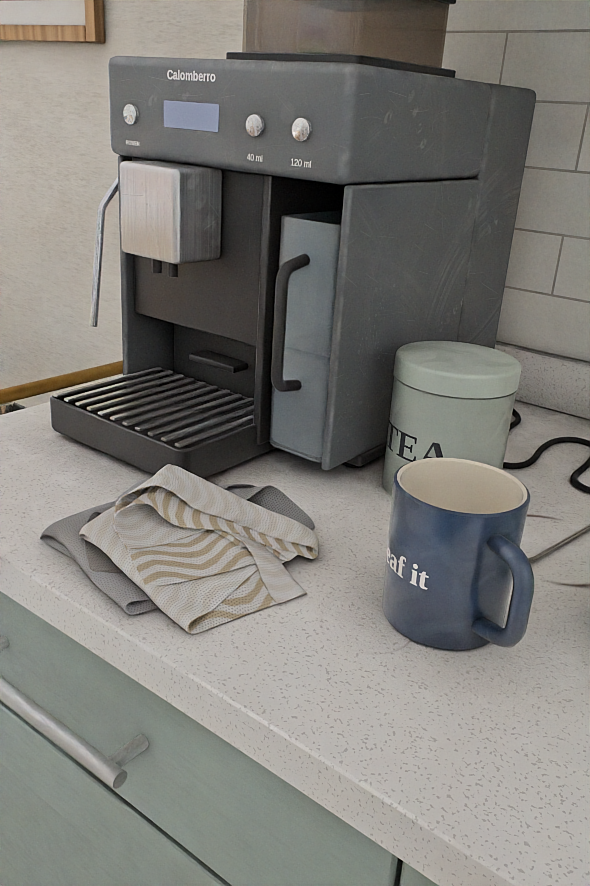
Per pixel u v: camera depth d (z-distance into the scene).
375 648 0.484
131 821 0.579
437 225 0.698
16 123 1.407
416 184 0.653
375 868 0.429
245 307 0.691
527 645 0.498
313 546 0.568
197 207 0.652
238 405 0.742
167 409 0.718
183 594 0.506
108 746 0.572
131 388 0.764
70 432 0.729
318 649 0.480
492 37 0.859
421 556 0.468
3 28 1.329
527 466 0.755
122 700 0.545
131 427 0.757
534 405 0.927
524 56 0.844
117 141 0.706
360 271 0.623
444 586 0.468
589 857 0.358
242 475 0.700
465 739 0.419
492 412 0.626
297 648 0.480
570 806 0.383
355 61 0.655
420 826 0.369
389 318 0.678
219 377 0.798
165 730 0.521
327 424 0.655
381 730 0.421
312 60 0.679
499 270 0.827
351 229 0.598
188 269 0.722
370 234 0.620
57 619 0.526
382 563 0.577
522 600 0.434
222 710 0.440
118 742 0.562
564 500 0.695
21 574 0.541
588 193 0.839
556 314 0.893
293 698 0.439
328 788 0.402
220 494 0.587
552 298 0.891
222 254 0.691
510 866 0.350
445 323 0.764
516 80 0.855
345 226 0.595
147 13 1.157
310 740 0.411
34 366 1.572
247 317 0.693
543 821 0.374
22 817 0.709
